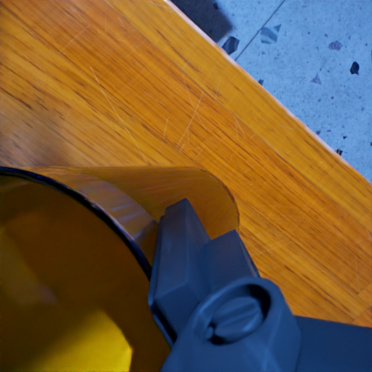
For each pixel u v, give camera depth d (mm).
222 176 256
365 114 1135
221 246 71
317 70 1096
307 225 267
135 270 83
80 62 234
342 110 1131
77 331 87
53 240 86
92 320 86
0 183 87
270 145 250
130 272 83
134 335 84
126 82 237
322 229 268
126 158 252
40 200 86
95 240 84
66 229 85
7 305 90
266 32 1065
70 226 85
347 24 1062
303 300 286
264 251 273
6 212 88
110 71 235
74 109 242
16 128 245
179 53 232
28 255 88
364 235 270
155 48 231
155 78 237
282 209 264
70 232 85
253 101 241
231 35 1066
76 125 245
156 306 50
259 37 1068
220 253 68
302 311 288
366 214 265
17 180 86
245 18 1054
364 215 265
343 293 284
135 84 238
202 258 65
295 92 1114
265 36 1068
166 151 250
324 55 1085
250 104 242
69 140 248
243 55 1082
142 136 247
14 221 88
